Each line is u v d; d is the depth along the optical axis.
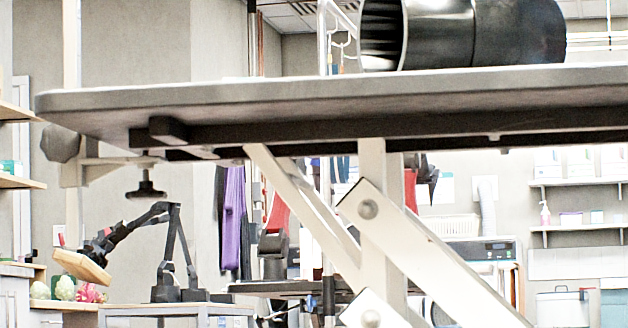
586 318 11.546
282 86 2.034
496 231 12.044
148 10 9.836
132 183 9.759
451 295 2.116
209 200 10.065
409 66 2.193
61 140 2.298
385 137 2.185
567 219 11.814
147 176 2.332
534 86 1.985
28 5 9.960
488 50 2.217
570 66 1.981
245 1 11.202
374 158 2.181
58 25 9.918
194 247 9.666
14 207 9.865
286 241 5.212
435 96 2.014
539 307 11.591
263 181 11.381
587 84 1.975
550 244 11.974
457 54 2.207
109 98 2.067
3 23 8.570
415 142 2.356
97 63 9.858
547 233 11.984
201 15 10.060
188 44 9.779
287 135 2.202
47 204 9.831
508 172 12.067
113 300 9.716
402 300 2.339
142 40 9.826
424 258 2.126
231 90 2.044
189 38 9.781
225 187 10.281
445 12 2.198
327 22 12.050
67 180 2.336
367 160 2.182
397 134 2.179
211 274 10.033
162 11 9.822
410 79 2.010
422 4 2.190
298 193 2.199
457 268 2.118
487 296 2.109
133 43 9.833
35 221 9.834
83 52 9.878
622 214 11.910
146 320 9.675
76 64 2.358
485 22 2.212
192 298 7.780
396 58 2.330
